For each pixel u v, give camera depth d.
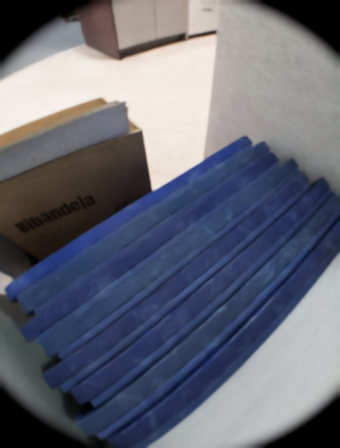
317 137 0.358
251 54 0.363
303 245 0.299
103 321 0.255
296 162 0.425
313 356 0.127
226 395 0.185
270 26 0.299
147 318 0.255
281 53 0.318
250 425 0.110
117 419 0.200
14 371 0.269
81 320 0.251
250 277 0.281
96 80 1.292
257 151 0.401
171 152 0.901
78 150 0.403
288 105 0.368
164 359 0.227
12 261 0.504
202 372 0.220
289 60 0.315
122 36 1.309
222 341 0.242
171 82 1.234
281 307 0.256
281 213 0.332
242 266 0.285
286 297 0.261
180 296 0.269
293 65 0.315
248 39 0.347
